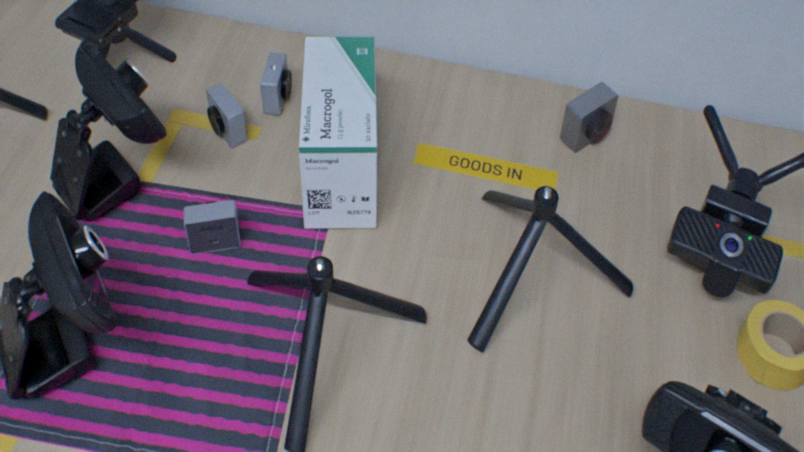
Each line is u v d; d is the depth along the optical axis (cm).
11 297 70.3
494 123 97.2
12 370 70.7
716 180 92.5
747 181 81.7
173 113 96.9
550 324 80.5
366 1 102.4
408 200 89.7
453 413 74.6
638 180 92.2
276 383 75.9
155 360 77.0
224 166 92.1
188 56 103.1
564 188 91.2
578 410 75.0
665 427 62.9
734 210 80.9
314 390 75.6
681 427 62.1
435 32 102.8
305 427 71.2
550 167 93.1
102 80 81.4
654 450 72.8
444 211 88.9
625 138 96.2
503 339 79.4
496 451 72.4
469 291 82.7
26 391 72.3
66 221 72.4
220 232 83.1
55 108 97.1
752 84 96.5
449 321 80.5
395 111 98.0
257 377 76.2
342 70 86.4
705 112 82.9
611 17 95.5
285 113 97.4
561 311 81.5
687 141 96.1
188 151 93.3
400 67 102.8
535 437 73.3
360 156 80.5
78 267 68.0
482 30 101.0
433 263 84.7
